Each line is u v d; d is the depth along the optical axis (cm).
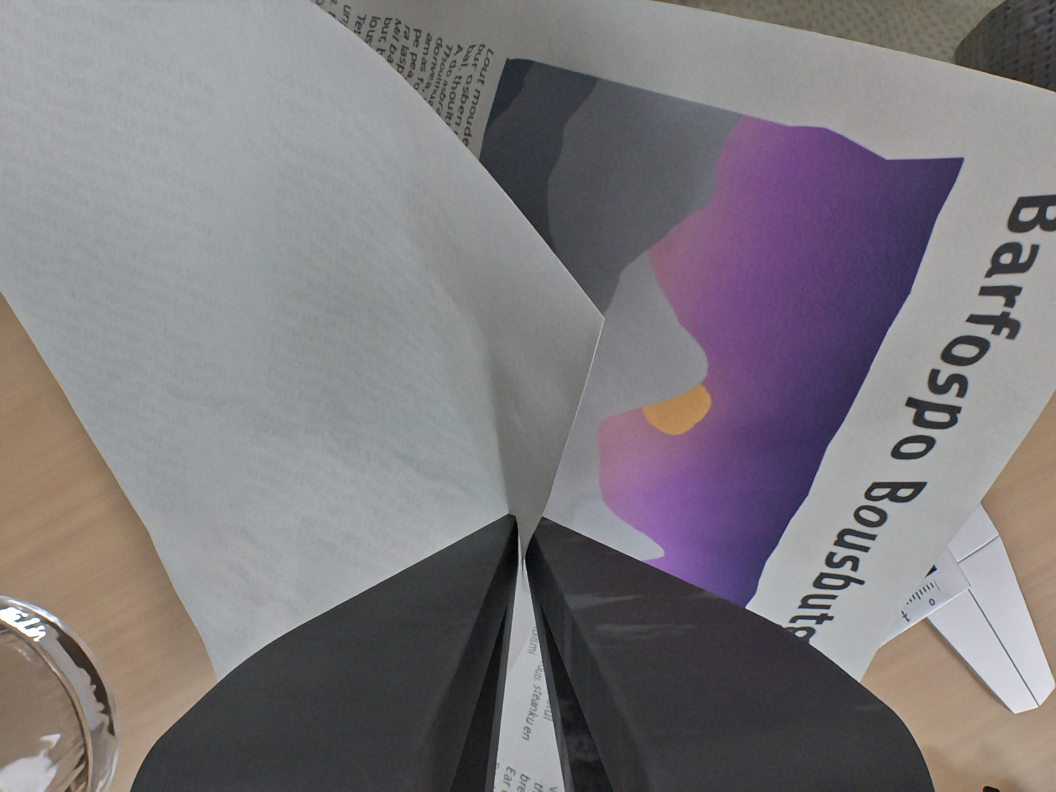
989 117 9.5
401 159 8.5
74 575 17.4
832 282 10.6
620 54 10.8
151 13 9.6
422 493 13.5
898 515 12.7
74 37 10.2
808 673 6.2
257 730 5.5
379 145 8.8
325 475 13.8
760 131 10.0
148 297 12.8
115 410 14.2
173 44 9.8
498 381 9.1
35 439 17.4
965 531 17.5
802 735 5.3
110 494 17.4
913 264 10.3
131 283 12.7
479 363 9.5
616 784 6.2
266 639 14.2
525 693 16.8
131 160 11.3
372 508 13.8
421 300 10.2
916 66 9.3
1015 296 10.5
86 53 10.3
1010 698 17.6
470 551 10.2
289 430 13.6
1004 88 9.4
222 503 14.3
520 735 17.0
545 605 10.3
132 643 17.4
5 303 17.4
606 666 6.6
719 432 12.0
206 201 11.3
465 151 7.1
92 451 17.4
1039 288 10.4
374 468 13.5
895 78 9.4
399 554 13.8
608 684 6.2
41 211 12.3
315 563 14.1
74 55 10.4
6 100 11.2
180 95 10.3
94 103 10.8
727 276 10.8
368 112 8.5
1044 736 18.0
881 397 11.4
